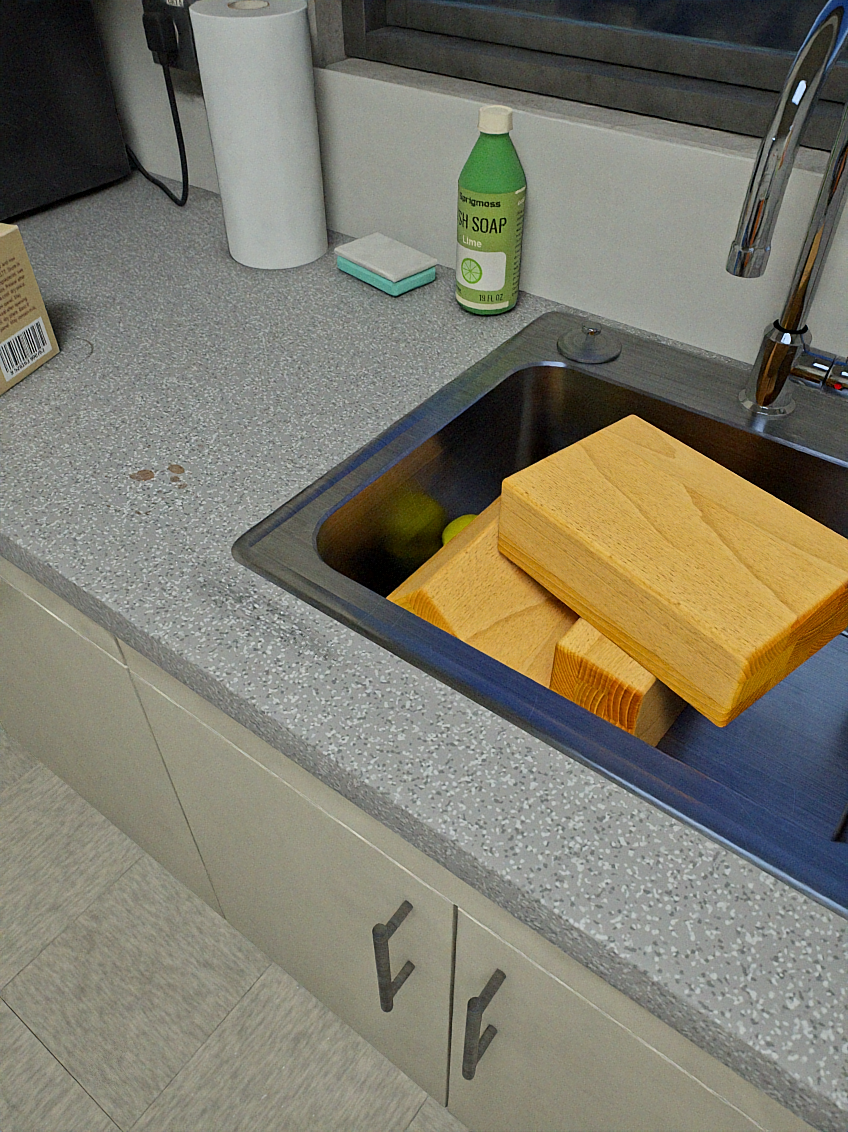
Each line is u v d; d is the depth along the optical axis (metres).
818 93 0.495
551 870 0.476
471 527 0.763
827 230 0.687
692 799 0.505
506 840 0.489
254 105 0.911
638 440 0.682
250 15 0.863
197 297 0.984
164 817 1.082
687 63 0.843
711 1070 0.542
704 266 0.845
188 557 0.663
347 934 0.874
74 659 0.918
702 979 0.433
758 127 0.801
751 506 0.621
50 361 0.880
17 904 1.389
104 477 0.738
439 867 0.626
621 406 0.855
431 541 0.855
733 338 0.869
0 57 1.034
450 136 0.937
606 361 0.870
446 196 0.985
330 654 0.591
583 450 0.672
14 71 1.053
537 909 0.471
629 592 0.580
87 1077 1.206
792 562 0.578
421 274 0.989
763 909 0.459
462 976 0.730
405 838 0.529
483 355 0.887
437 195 0.991
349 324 0.936
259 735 0.585
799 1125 0.511
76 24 1.090
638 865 0.478
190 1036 1.245
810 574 0.569
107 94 1.161
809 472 0.770
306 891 0.877
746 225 0.536
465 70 0.948
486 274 0.908
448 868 0.515
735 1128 0.568
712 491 0.634
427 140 0.958
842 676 0.791
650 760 0.525
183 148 1.117
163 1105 1.181
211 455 0.761
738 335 0.864
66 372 0.864
